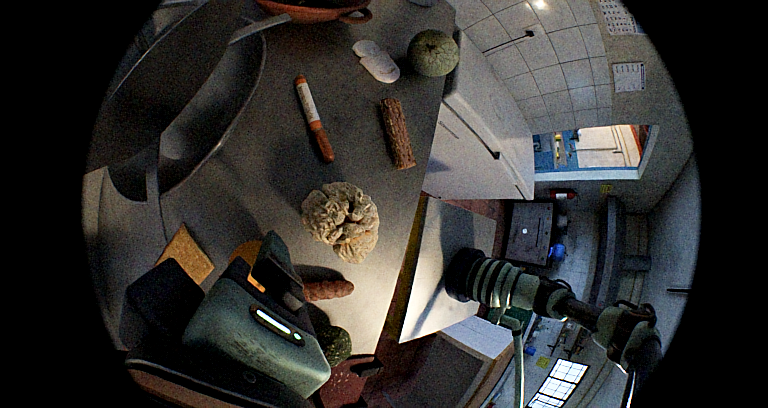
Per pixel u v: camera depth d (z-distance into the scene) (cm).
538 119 90.9
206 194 12.7
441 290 47.6
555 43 34.2
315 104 19.5
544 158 210.1
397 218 27.1
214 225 13.4
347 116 22.1
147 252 6.5
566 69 43.3
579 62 33.2
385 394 124.3
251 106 14.9
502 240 251.1
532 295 29.7
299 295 5.6
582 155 185.4
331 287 19.5
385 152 25.6
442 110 50.1
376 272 25.3
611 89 28.5
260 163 16.5
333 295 19.3
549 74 54.0
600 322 8.5
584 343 98.9
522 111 92.6
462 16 46.9
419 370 160.7
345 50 20.8
